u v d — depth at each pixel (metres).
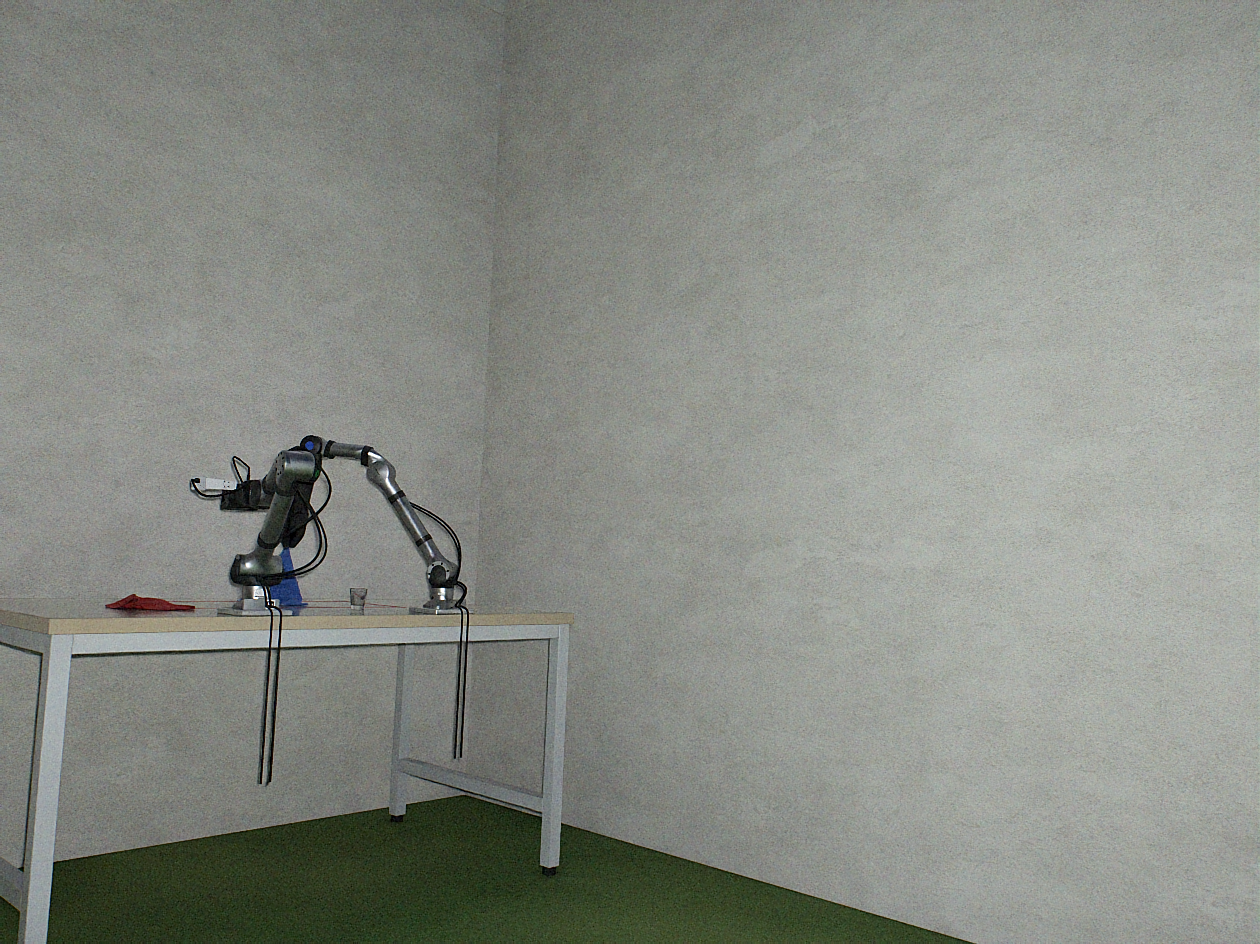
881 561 3.094
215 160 3.647
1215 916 2.416
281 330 3.801
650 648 3.687
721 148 3.679
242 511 3.669
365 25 4.107
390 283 4.144
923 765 2.943
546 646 4.056
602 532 3.905
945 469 2.982
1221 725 2.444
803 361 3.353
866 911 3.021
